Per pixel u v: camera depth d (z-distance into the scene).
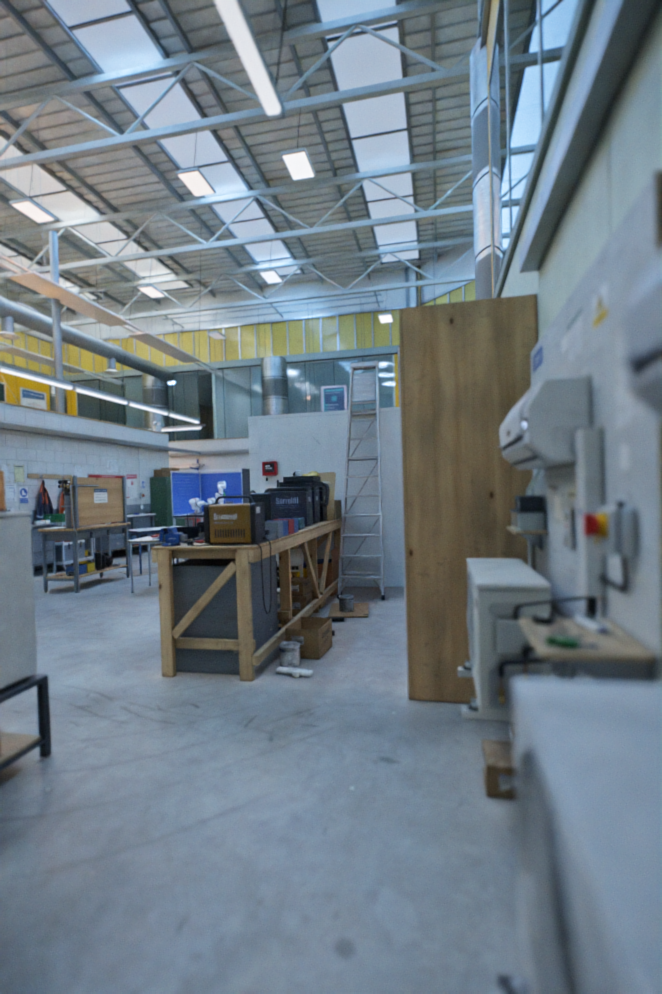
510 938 1.469
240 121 7.948
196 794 2.221
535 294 2.914
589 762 0.693
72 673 3.800
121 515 8.073
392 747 2.573
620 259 1.406
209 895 1.660
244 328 17.951
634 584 1.365
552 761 0.698
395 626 4.823
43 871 1.789
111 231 13.660
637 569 1.341
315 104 7.645
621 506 1.374
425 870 1.740
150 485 12.999
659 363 0.743
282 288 17.618
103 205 12.537
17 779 2.383
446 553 3.062
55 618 5.559
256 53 2.191
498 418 2.976
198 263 15.747
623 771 0.669
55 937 1.519
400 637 4.463
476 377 2.996
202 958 1.436
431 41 7.955
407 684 3.140
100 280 16.766
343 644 4.311
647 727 0.786
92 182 11.609
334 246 15.007
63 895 1.678
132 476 12.273
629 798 0.612
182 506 11.497
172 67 8.152
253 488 7.120
